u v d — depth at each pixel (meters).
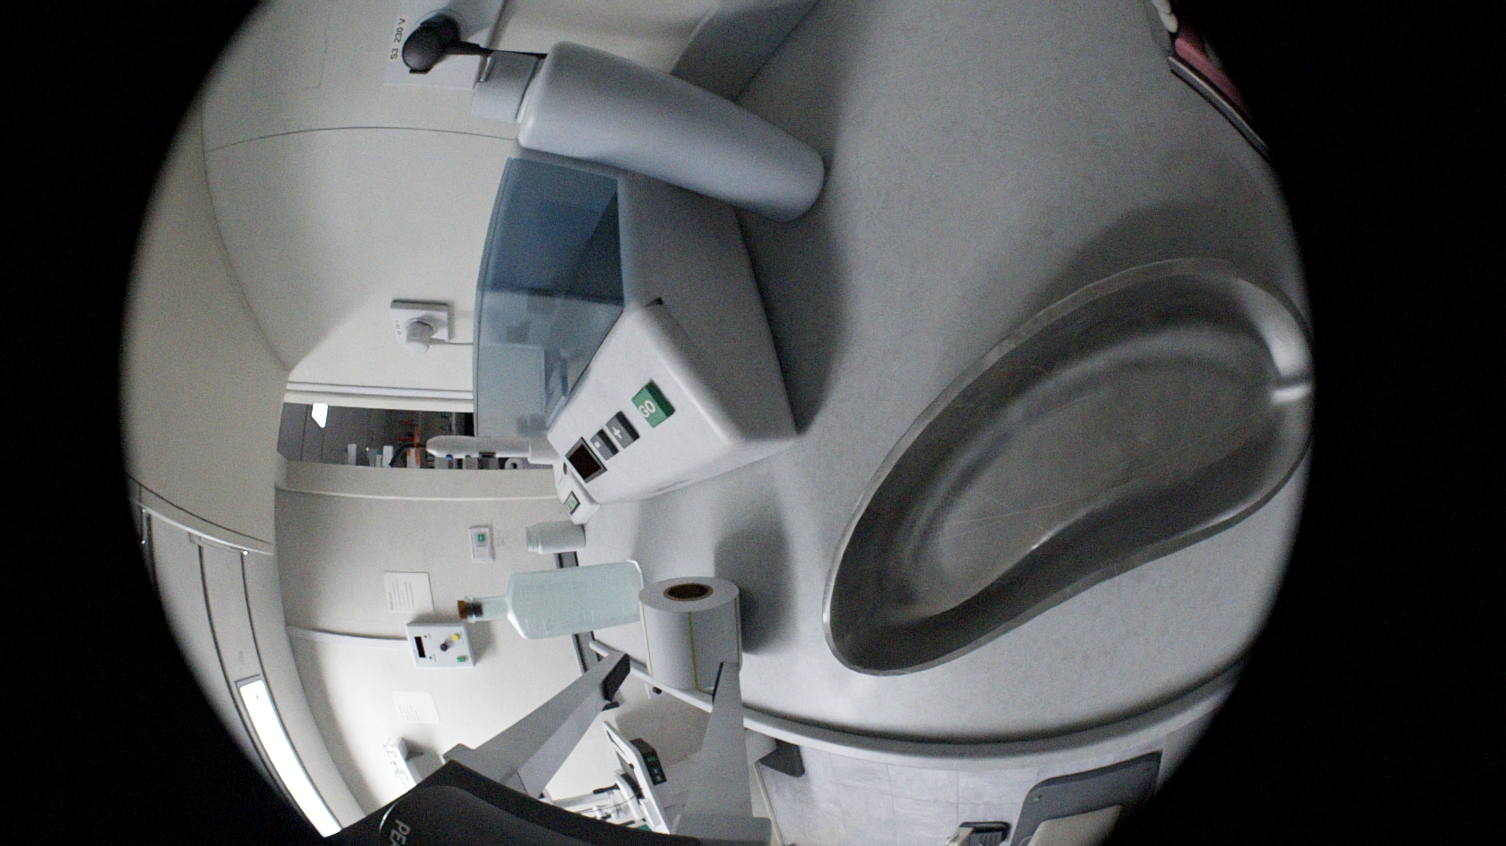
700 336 0.163
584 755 1.005
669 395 0.168
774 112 0.209
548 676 1.149
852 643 0.118
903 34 0.123
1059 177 0.081
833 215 0.174
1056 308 0.067
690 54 0.201
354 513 0.985
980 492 0.111
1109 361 0.073
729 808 0.057
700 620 0.181
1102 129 0.059
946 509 0.121
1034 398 0.096
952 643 0.085
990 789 0.429
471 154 0.237
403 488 1.121
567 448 0.285
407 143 0.196
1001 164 0.100
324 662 0.568
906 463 0.109
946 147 0.119
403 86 0.149
